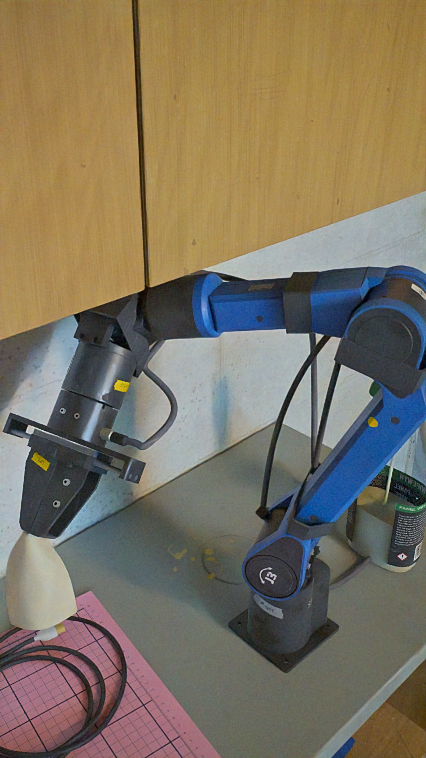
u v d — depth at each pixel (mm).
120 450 995
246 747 722
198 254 535
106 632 833
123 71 438
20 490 897
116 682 782
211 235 537
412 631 846
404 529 885
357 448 666
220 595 893
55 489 682
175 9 448
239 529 995
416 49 632
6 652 807
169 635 840
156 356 980
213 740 729
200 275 673
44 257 444
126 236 483
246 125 523
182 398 1046
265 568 744
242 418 1164
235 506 1036
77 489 673
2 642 827
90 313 689
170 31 451
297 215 598
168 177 490
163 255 511
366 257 1250
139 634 842
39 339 838
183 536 983
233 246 558
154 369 986
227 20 478
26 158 413
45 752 702
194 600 886
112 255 480
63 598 708
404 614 868
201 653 819
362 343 595
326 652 821
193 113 486
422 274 641
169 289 672
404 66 628
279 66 526
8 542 912
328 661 810
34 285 446
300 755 715
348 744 1145
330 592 897
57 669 796
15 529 913
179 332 678
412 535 890
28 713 750
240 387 1132
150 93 456
